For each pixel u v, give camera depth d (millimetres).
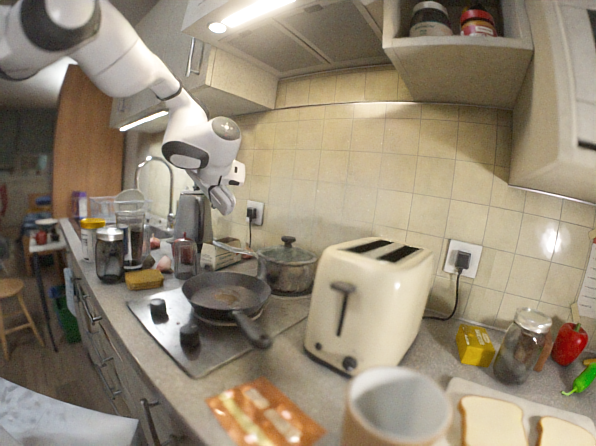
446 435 234
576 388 239
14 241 2807
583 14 120
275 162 905
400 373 241
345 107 725
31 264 2275
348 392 207
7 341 1049
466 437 213
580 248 380
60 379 1006
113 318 428
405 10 414
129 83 337
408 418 228
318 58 668
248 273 770
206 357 373
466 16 331
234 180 661
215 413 271
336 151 759
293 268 631
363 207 725
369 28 473
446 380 355
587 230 366
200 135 509
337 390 340
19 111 3107
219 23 504
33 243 1126
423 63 396
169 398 281
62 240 1287
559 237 416
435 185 599
